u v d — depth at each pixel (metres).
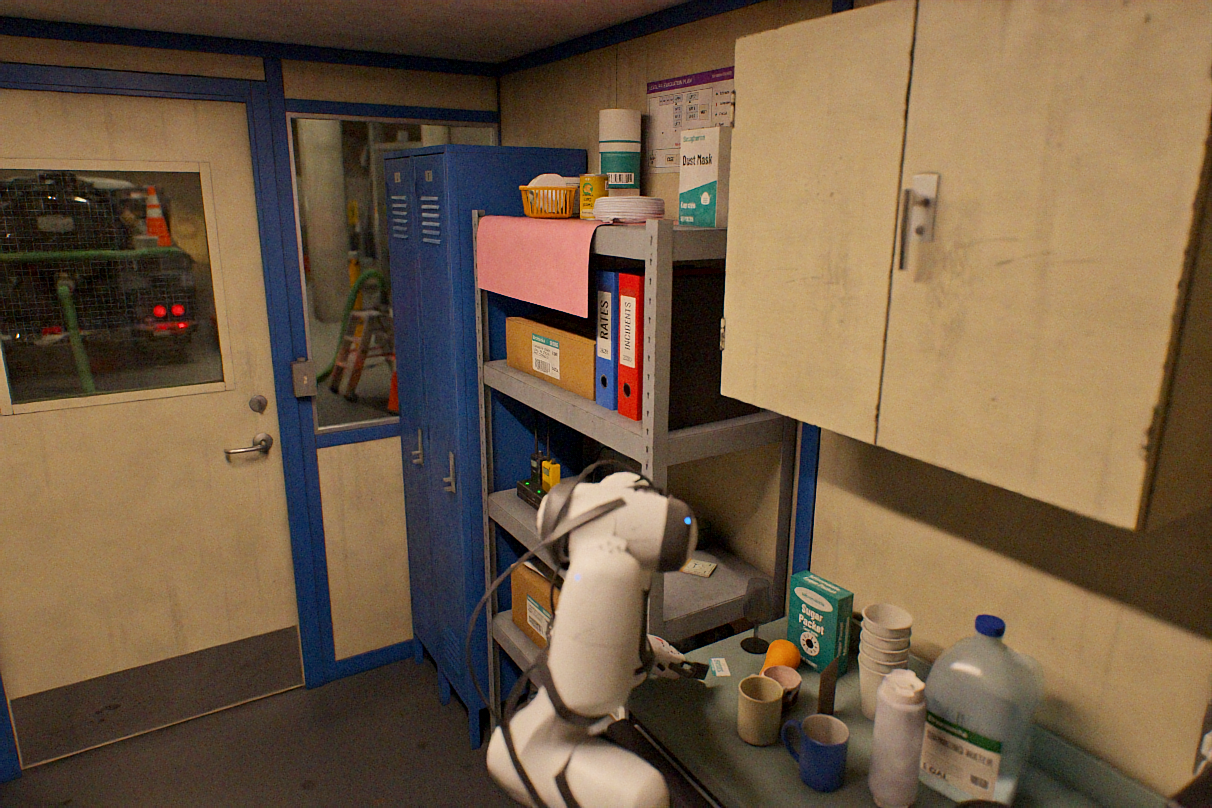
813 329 1.309
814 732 1.362
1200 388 0.923
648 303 1.536
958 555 1.481
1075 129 0.918
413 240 2.529
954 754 1.268
